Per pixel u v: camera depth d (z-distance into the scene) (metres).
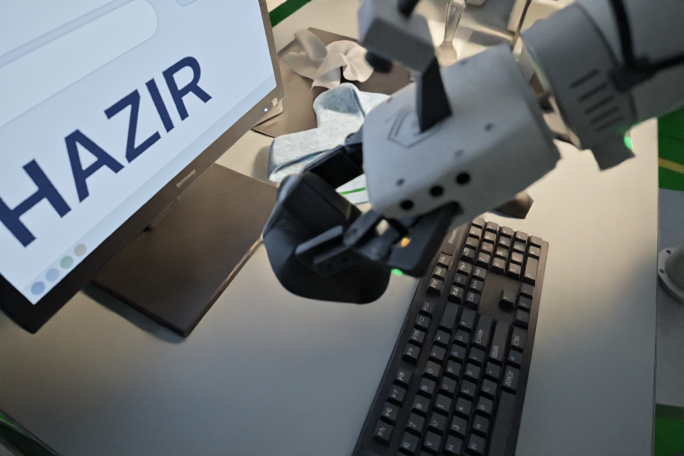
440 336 0.450
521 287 0.495
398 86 0.800
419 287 0.499
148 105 0.395
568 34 0.200
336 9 1.022
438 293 0.490
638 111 0.203
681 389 0.596
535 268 0.511
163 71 0.399
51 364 0.438
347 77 0.785
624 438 0.407
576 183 0.645
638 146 0.711
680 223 0.810
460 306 0.484
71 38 0.315
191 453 0.389
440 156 0.225
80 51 0.324
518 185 0.227
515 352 0.440
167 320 0.462
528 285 0.495
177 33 0.401
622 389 0.439
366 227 0.252
